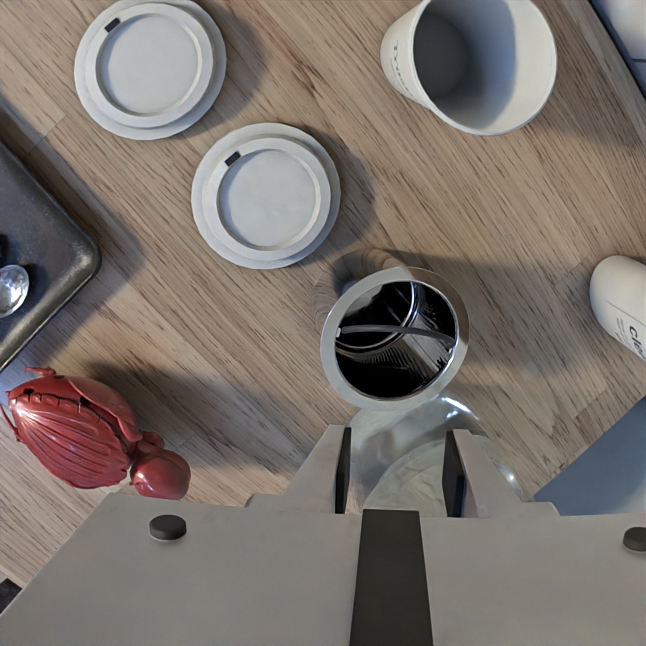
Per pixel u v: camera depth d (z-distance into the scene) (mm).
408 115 381
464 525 102
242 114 362
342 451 165
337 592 83
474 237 419
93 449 351
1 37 312
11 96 328
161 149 360
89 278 363
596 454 1038
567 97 395
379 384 384
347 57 361
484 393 465
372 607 74
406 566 86
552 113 397
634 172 425
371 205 397
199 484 445
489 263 428
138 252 379
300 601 81
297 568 89
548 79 300
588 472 1023
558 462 508
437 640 72
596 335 469
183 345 406
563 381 477
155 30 321
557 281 444
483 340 448
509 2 293
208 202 360
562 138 405
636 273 407
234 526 102
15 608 72
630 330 405
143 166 361
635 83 400
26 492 421
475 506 130
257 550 94
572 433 499
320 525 103
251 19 342
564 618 74
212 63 332
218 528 101
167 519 99
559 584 82
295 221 377
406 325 429
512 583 84
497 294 437
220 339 409
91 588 80
